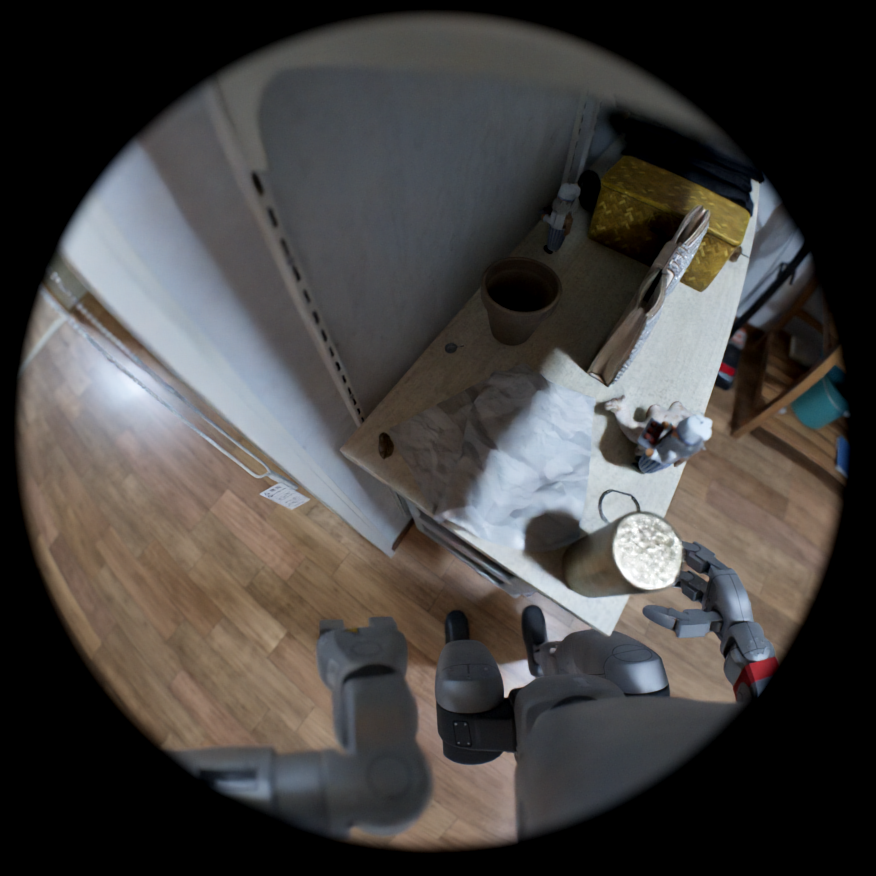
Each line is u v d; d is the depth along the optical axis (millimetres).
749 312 1182
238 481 1329
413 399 539
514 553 437
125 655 1059
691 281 607
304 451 448
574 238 684
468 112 369
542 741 235
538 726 271
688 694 955
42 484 1354
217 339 273
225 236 234
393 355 526
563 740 218
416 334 552
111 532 1255
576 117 612
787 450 1276
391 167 327
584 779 153
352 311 397
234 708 998
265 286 285
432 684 1021
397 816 174
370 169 307
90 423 1479
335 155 270
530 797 187
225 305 263
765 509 1185
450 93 329
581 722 242
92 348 1684
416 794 187
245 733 966
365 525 780
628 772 141
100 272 168
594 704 290
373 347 470
